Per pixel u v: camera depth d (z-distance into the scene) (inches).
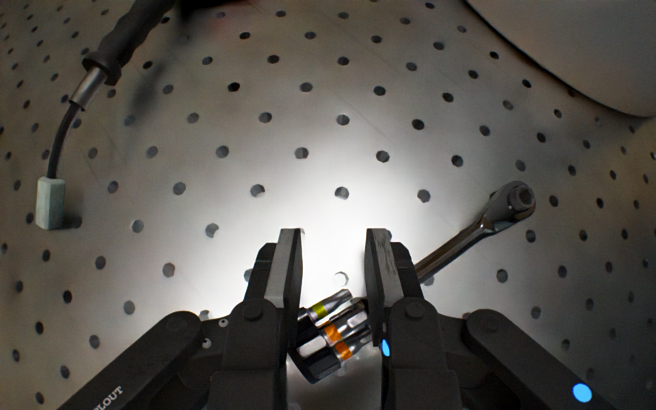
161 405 2.66
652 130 6.42
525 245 5.27
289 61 6.08
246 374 2.17
